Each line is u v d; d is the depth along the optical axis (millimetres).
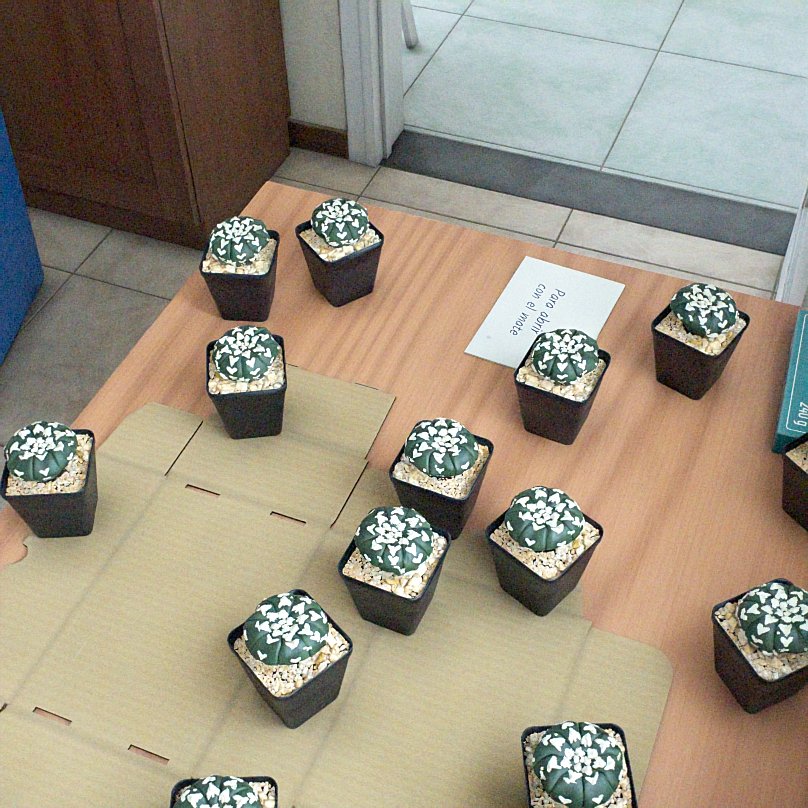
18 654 916
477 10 3104
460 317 1174
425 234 1265
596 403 1090
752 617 818
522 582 903
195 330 1169
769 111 2753
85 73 2175
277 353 1013
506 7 3112
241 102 2388
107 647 919
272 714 876
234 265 1117
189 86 2179
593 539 897
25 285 2282
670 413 1079
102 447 1062
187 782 768
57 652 917
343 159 2659
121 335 2277
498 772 841
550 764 740
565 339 1010
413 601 860
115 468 1044
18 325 2268
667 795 830
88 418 1091
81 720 876
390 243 1256
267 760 851
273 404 1025
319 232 1128
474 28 3041
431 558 884
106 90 2185
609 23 3044
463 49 2971
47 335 2281
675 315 1043
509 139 2698
